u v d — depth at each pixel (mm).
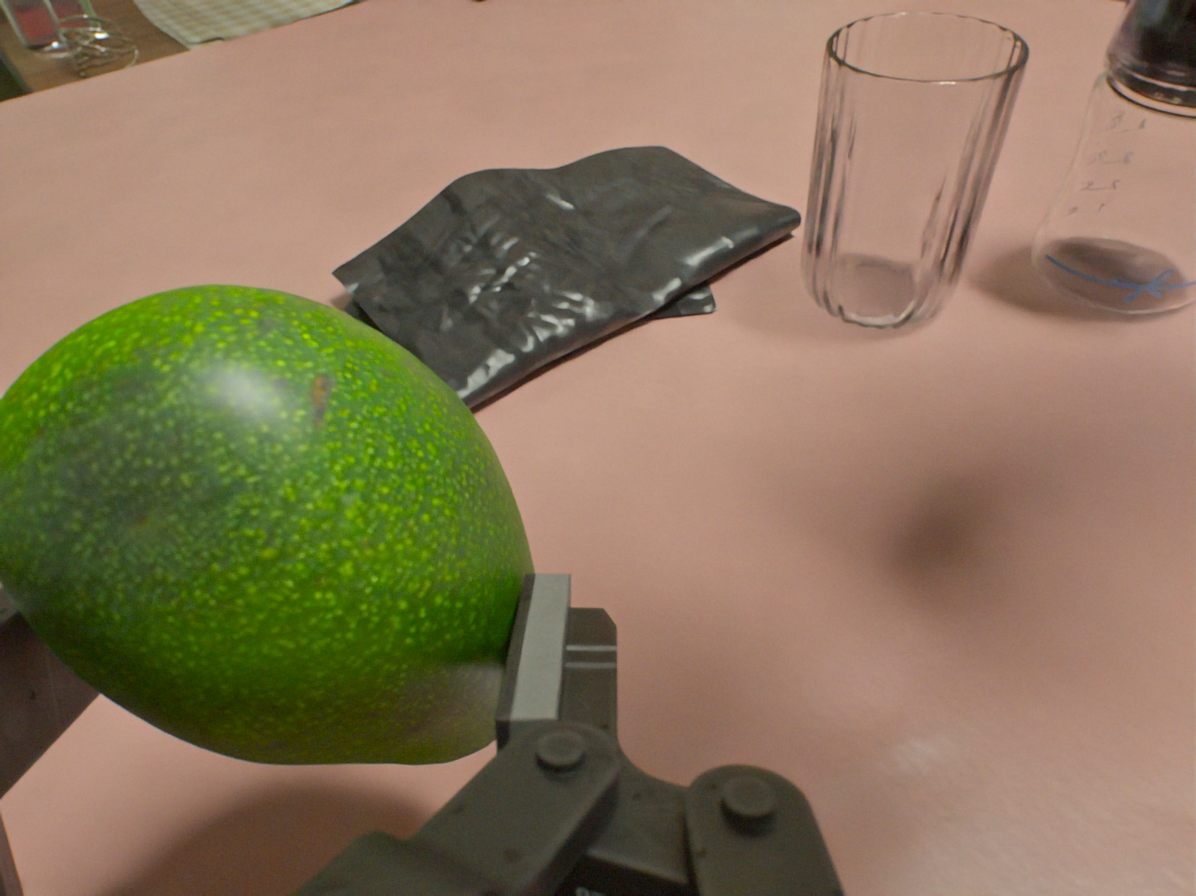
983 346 331
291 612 97
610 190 399
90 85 574
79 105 550
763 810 78
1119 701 224
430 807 213
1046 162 432
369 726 113
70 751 230
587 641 116
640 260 368
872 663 236
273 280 391
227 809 216
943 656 236
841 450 295
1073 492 276
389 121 509
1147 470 281
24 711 116
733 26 592
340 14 654
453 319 332
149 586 93
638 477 290
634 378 328
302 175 465
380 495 102
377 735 116
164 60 601
